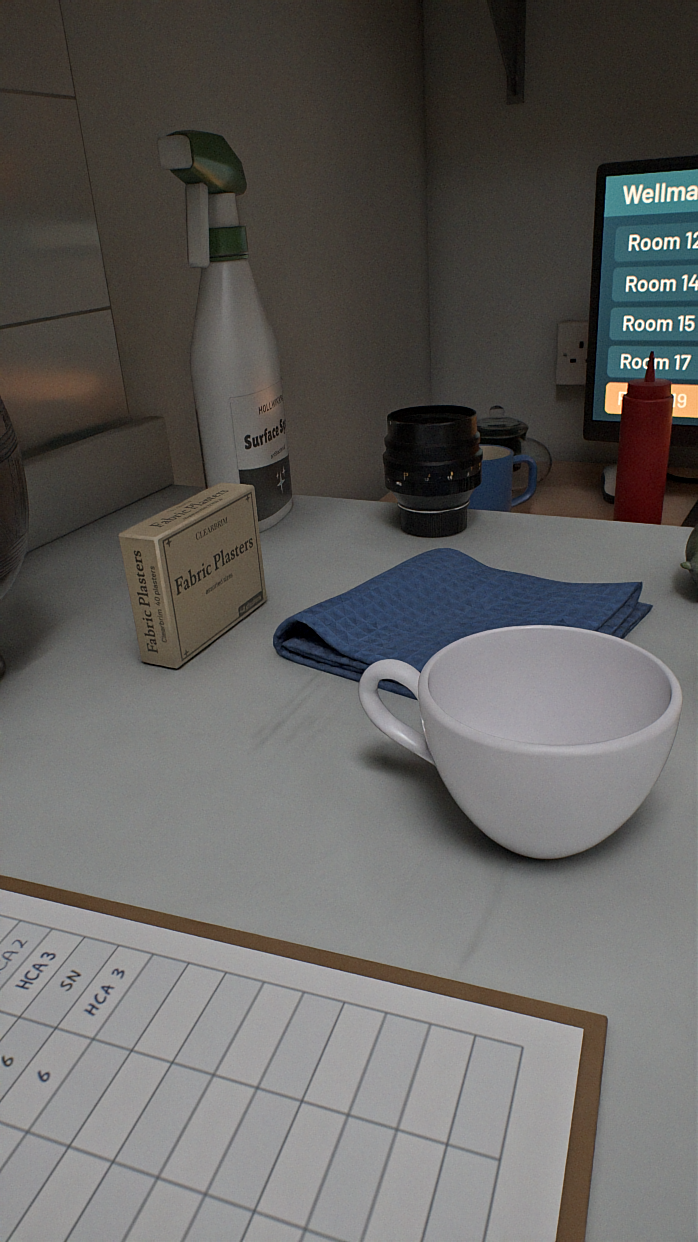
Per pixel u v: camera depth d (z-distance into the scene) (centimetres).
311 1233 19.4
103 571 58.9
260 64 87.6
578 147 118.5
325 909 28.9
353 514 66.5
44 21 62.4
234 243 57.9
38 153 63.5
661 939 26.9
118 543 63.9
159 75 74.7
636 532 59.1
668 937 26.9
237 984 25.8
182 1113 22.2
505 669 33.6
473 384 138.3
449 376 139.5
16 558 41.7
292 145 94.9
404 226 123.8
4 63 59.9
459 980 25.9
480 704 33.5
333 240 105.9
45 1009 25.4
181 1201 20.2
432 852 31.2
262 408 61.2
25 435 66.0
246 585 49.9
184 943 27.4
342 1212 19.7
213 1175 20.7
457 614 47.1
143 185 74.7
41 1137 21.8
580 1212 19.5
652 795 33.3
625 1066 23.0
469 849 31.2
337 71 101.4
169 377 81.3
